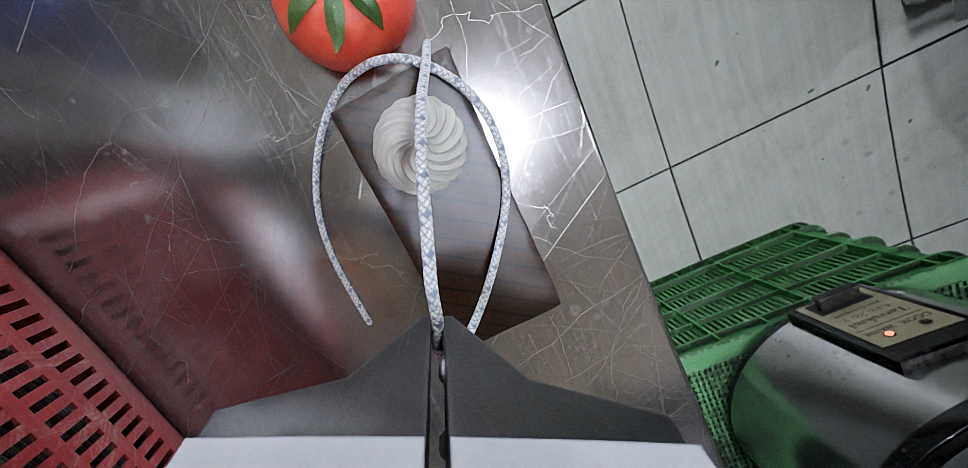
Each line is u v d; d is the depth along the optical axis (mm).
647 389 258
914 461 541
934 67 945
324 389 84
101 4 195
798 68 938
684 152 987
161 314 241
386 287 237
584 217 226
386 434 72
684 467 64
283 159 215
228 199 221
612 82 939
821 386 655
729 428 850
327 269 233
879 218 1039
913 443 547
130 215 224
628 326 245
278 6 164
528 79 205
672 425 73
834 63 937
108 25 198
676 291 1020
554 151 215
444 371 104
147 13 196
